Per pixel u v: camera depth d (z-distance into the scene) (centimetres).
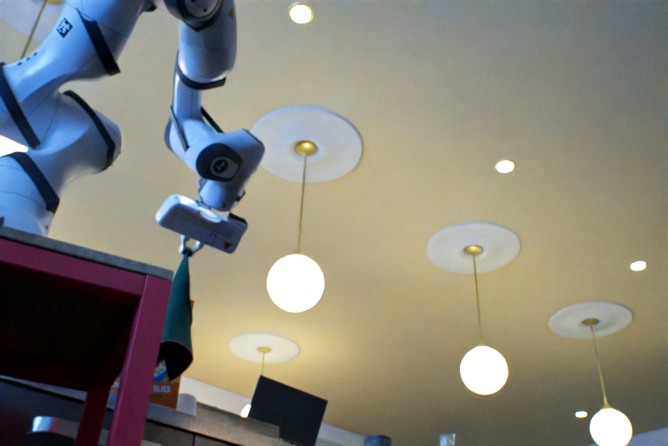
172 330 141.5
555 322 511.9
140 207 409.1
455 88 321.5
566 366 581.8
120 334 100.1
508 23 289.8
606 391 625.2
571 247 430.2
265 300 501.0
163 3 115.3
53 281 86.5
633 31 291.2
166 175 382.8
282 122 343.1
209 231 157.9
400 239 428.8
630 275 455.8
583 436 731.8
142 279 90.3
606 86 317.5
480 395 643.1
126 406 81.2
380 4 283.9
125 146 363.4
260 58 310.1
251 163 151.6
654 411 663.5
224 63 131.4
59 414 130.8
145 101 335.1
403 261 450.3
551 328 521.0
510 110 332.3
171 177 384.2
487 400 653.2
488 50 302.1
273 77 319.4
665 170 365.7
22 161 105.8
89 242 443.1
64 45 110.5
